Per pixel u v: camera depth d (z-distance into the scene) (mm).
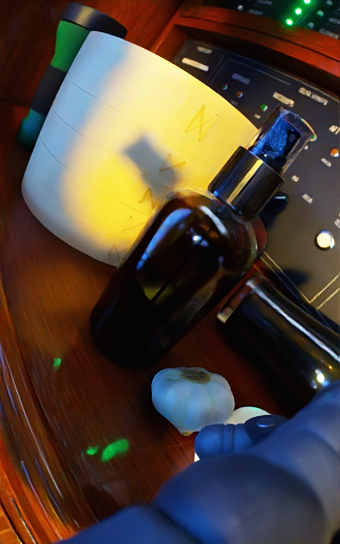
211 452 69
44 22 339
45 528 78
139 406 143
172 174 183
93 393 134
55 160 188
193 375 139
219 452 68
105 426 123
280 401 218
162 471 119
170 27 425
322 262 315
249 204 113
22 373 101
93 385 137
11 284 153
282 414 205
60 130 180
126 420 132
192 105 153
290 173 340
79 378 136
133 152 171
